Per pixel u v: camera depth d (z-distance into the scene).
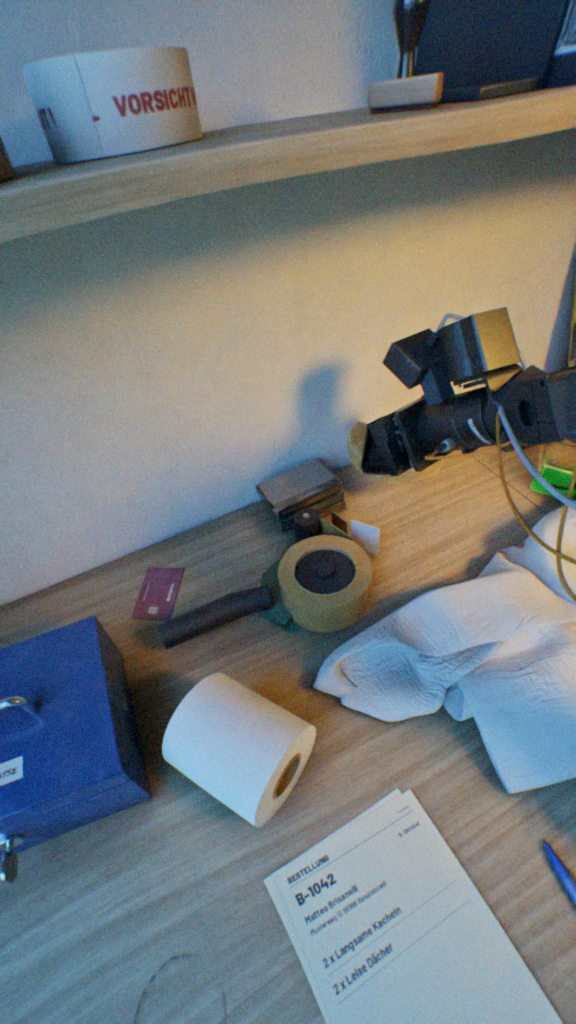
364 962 0.337
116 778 0.385
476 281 0.678
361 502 0.716
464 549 0.629
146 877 0.393
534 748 0.408
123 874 0.396
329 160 0.265
